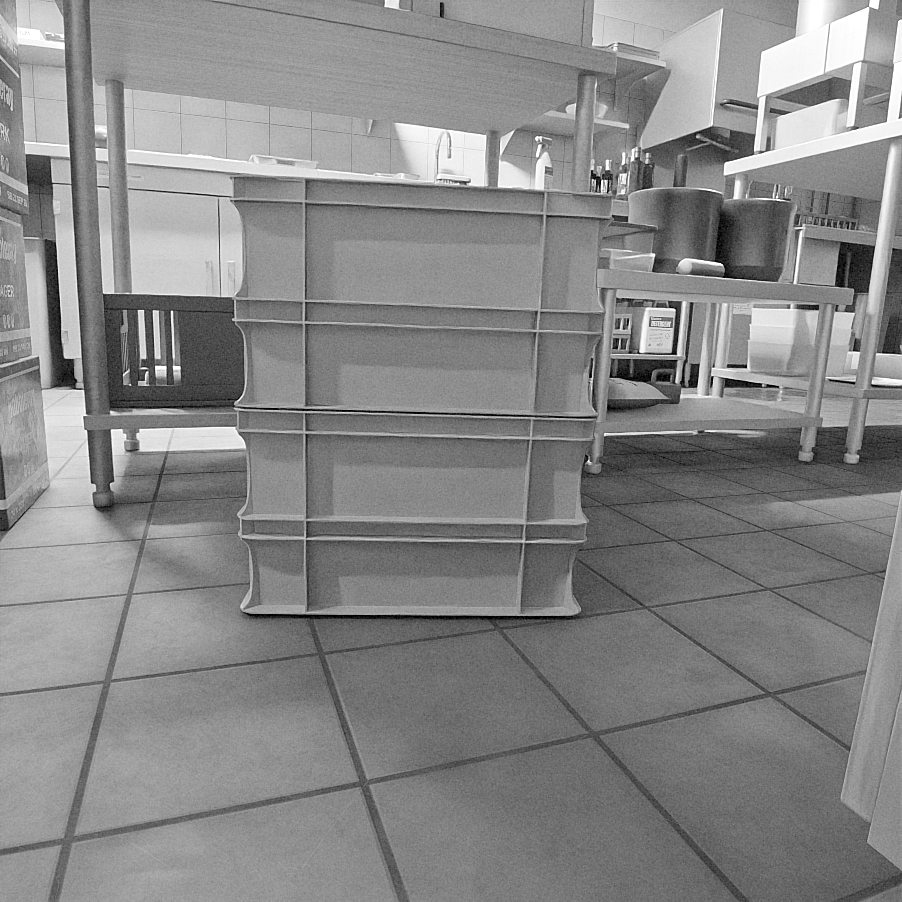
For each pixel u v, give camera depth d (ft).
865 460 5.815
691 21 12.342
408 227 2.230
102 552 3.004
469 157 11.422
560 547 2.517
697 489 4.576
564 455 2.434
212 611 2.480
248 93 4.730
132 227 8.008
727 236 5.626
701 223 5.245
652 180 10.798
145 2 3.285
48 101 9.162
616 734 1.842
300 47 3.842
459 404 2.383
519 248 2.270
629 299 11.627
